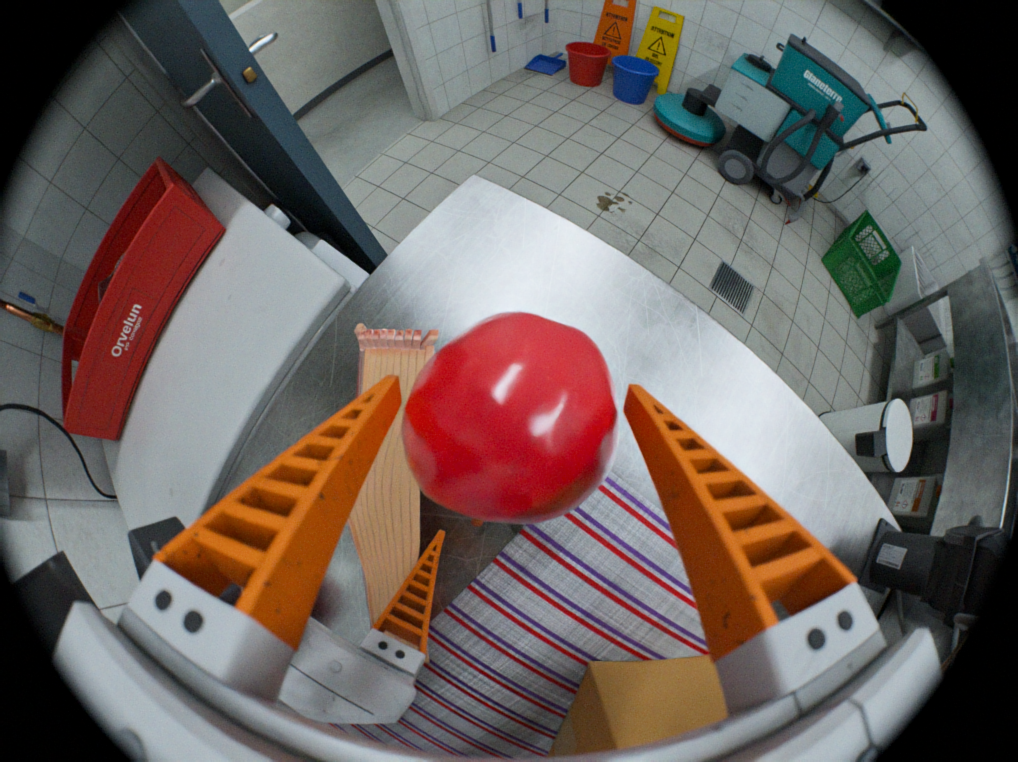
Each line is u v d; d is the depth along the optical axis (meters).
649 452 0.083
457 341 0.100
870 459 0.605
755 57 0.694
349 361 0.243
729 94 0.834
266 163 0.520
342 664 0.087
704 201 1.223
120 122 0.262
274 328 0.270
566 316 0.237
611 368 0.226
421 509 0.215
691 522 0.057
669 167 1.281
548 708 0.167
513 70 1.550
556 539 0.201
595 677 0.151
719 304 1.109
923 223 0.608
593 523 0.201
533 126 1.395
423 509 0.215
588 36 1.376
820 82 0.454
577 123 1.385
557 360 0.090
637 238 1.196
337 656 0.090
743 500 0.053
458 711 0.170
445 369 0.093
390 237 1.286
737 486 0.060
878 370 0.958
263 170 0.648
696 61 1.116
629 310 0.234
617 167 1.292
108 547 0.186
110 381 0.227
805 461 0.194
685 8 0.806
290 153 0.342
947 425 0.442
